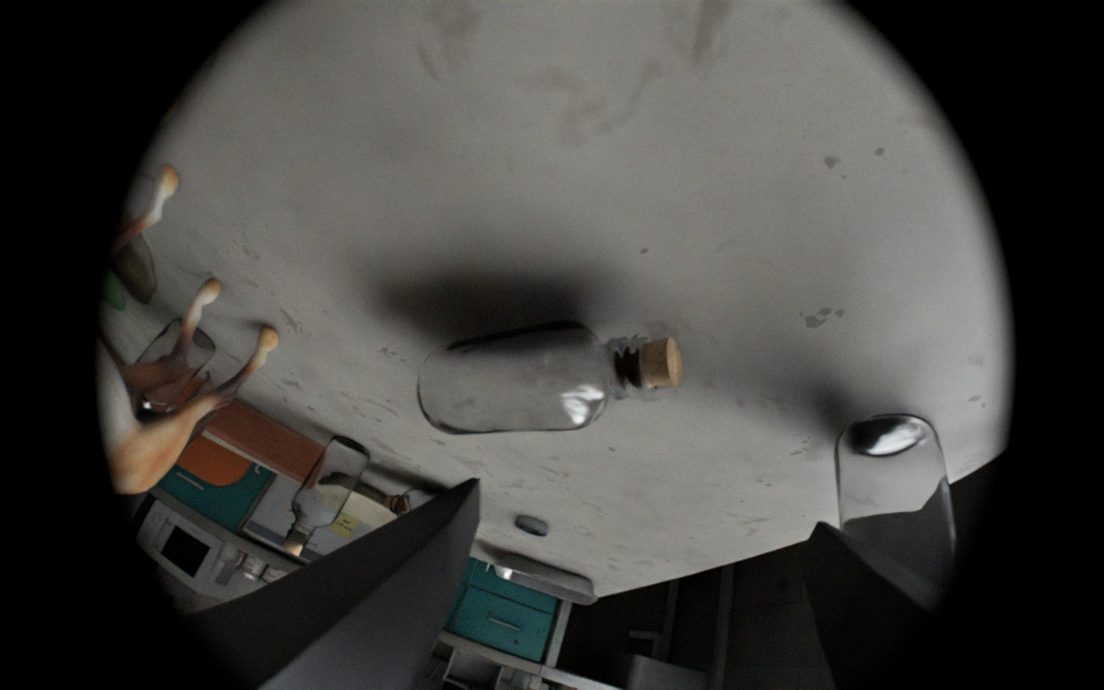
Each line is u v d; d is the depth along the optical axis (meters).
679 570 0.361
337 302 0.186
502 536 0.453
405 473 0.372
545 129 0.099
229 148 0.130
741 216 0.101
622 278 0.128
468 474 0.319
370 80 0.100
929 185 0.079
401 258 0.150
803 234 0.099
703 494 0.227
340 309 0.190
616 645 1.974
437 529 0.051
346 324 0.199
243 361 0.286
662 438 0.193
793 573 1.418
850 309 0.111
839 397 0.138
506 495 0.331
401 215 0.134
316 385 0.274
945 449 0.140
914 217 0.086
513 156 0.107
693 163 0.095
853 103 0.073
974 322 0.098
